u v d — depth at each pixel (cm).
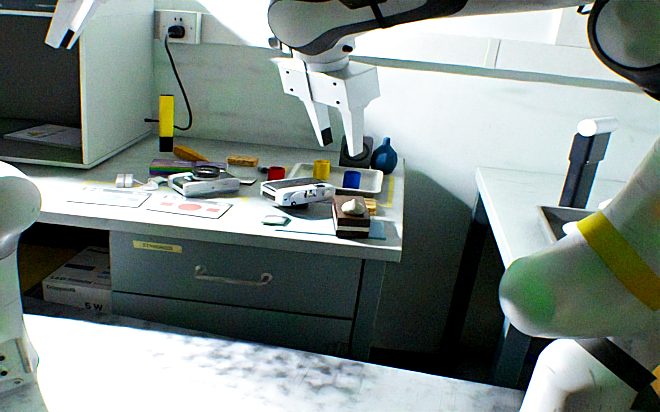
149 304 118.8
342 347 117.9
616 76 149.7
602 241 60.1
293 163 151.6
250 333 119.0
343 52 88.5
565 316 61.5
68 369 97.0
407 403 95.8
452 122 161.3
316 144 167.7
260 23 153.8
